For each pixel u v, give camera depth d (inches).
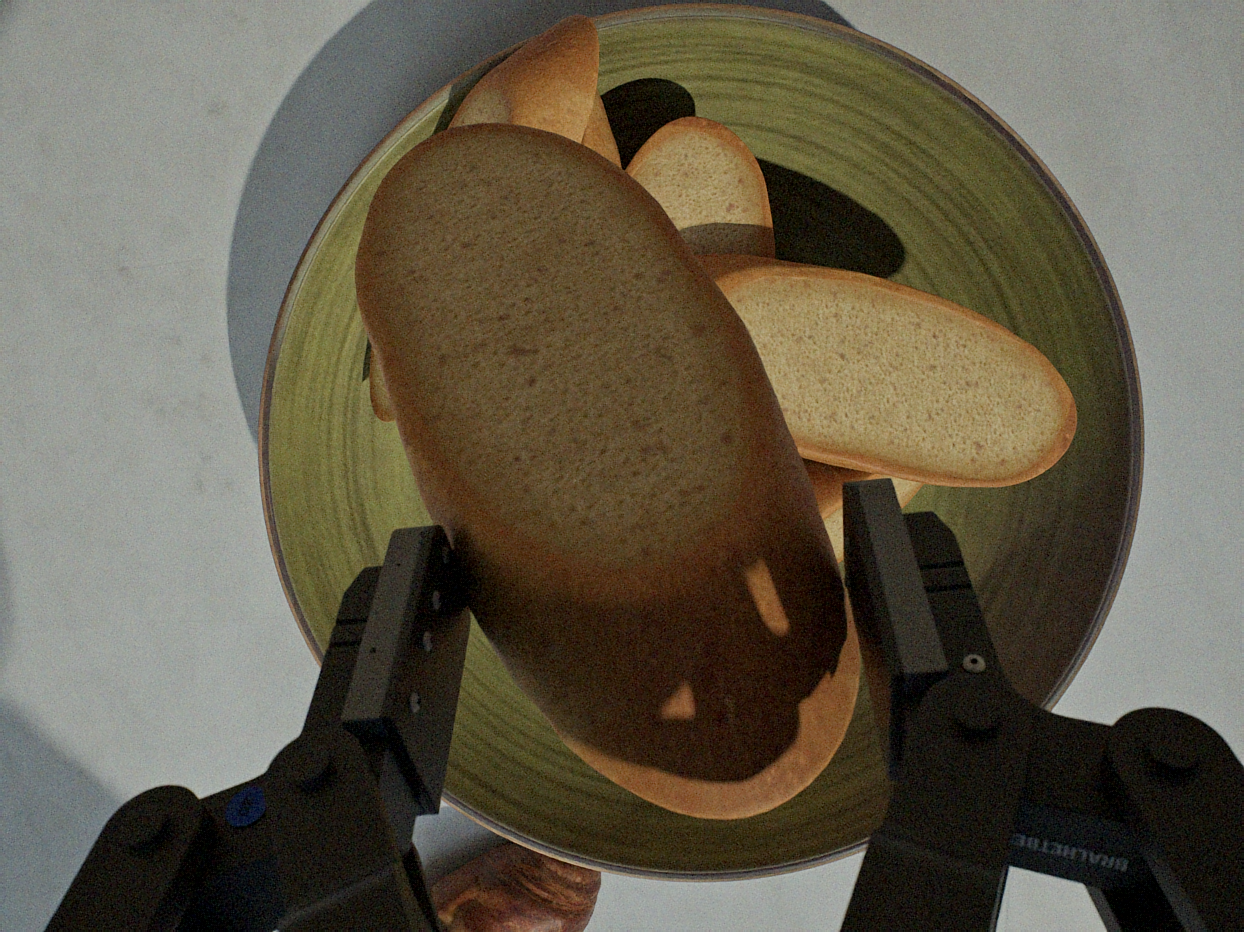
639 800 15.86
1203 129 16.36
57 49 16.92
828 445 12.72
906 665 4.68
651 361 6.66
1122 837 4.19
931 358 12.85
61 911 4.31
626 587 5.52
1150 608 17.28
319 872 4.27
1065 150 16.48
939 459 12.83
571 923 17.01
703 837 15.45
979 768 4.19
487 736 15.87
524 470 6.15
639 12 13.67
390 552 5.82
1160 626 17.30
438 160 8.53
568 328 6.96
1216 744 4.11
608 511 5.88
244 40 16.79
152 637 18.02
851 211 15.53
